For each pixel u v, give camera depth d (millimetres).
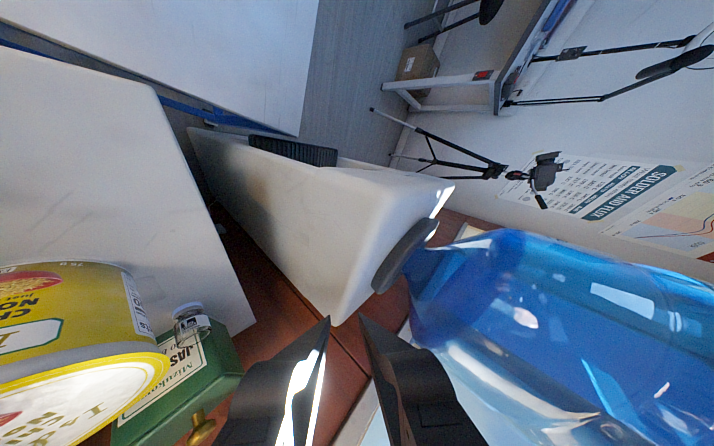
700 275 871
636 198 915
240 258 503
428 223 226
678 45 657
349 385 274
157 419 131
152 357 83
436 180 247
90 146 88
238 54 185
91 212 101
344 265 185
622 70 818
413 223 220
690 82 729
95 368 66
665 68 542
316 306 304
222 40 172
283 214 252
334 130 1049
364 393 255
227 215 746
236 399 50
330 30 730
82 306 81
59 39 120
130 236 120
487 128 1214
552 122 1012
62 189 89
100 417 81
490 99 972
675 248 889
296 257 282
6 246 87
